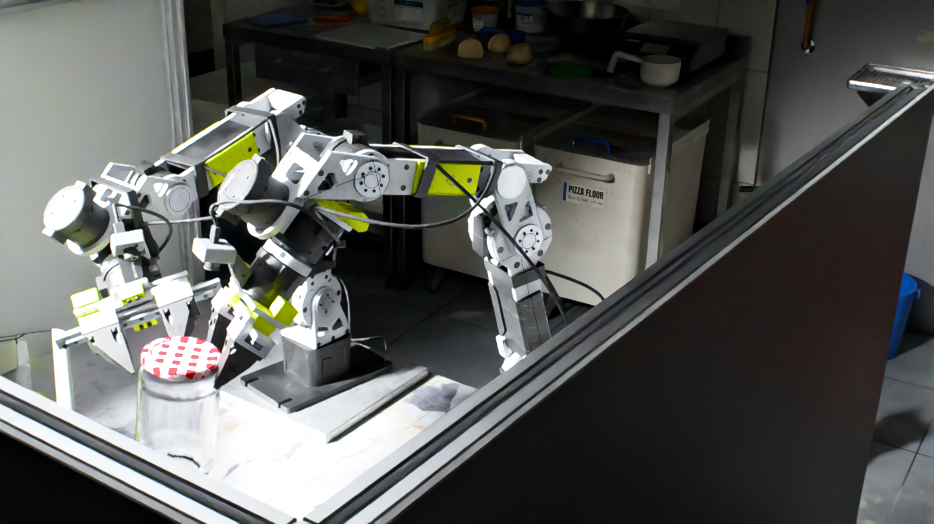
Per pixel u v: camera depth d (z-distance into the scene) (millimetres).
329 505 539
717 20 3986
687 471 871
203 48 6518
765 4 3879
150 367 1217
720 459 934
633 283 774
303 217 1252
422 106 4754
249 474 1596
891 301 1349
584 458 699
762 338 948
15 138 1748
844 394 1260
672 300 757
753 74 3983
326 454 1645
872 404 1406
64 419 603
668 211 3852
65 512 581
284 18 4292
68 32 1780
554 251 3842
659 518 843
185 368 1223
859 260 1165
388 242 4161
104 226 1396
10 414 606
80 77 1819
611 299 750
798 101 3933
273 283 1250
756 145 4064
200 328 1996
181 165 1491
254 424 1715
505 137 4438
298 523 526
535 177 1376
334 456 1641
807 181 971
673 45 3712
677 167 3819
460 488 577
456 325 3967
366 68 4070
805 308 1037
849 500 1435
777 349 994
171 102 1974
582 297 3851
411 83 4743
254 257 4395
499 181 1338
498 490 613
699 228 4237
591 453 706
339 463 1625
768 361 980
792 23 3854
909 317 3987
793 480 1161
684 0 4021
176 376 1212
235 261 1231
